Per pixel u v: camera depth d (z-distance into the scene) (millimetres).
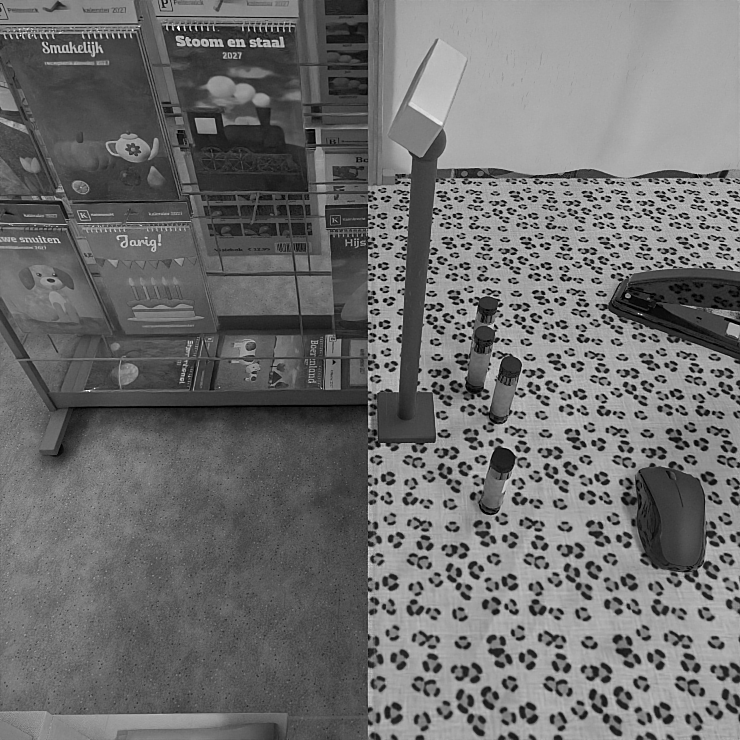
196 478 1667
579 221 916
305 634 1419
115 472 1678
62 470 1682
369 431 689
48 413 1798
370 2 775
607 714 516
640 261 862
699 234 898
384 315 798
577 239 891
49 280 1301
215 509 1611
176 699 1336
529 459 667
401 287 830
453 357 755
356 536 1565
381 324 788
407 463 663
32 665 1378
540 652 546
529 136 945
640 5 820
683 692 526
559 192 960
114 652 1395
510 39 854
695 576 588
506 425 694
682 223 913
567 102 905
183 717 743
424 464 663
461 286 831
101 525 1583
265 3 930
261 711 1322
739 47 851
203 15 945
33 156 1105
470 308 806
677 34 827
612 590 580
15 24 926
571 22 822
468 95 912
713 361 751
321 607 1456
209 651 1396
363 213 1167
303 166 1126
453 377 736
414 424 680
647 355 757
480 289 828
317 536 1565
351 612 1449
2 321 1485
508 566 594
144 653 1394
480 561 597
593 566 594
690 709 518
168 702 1332
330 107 1430
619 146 954
